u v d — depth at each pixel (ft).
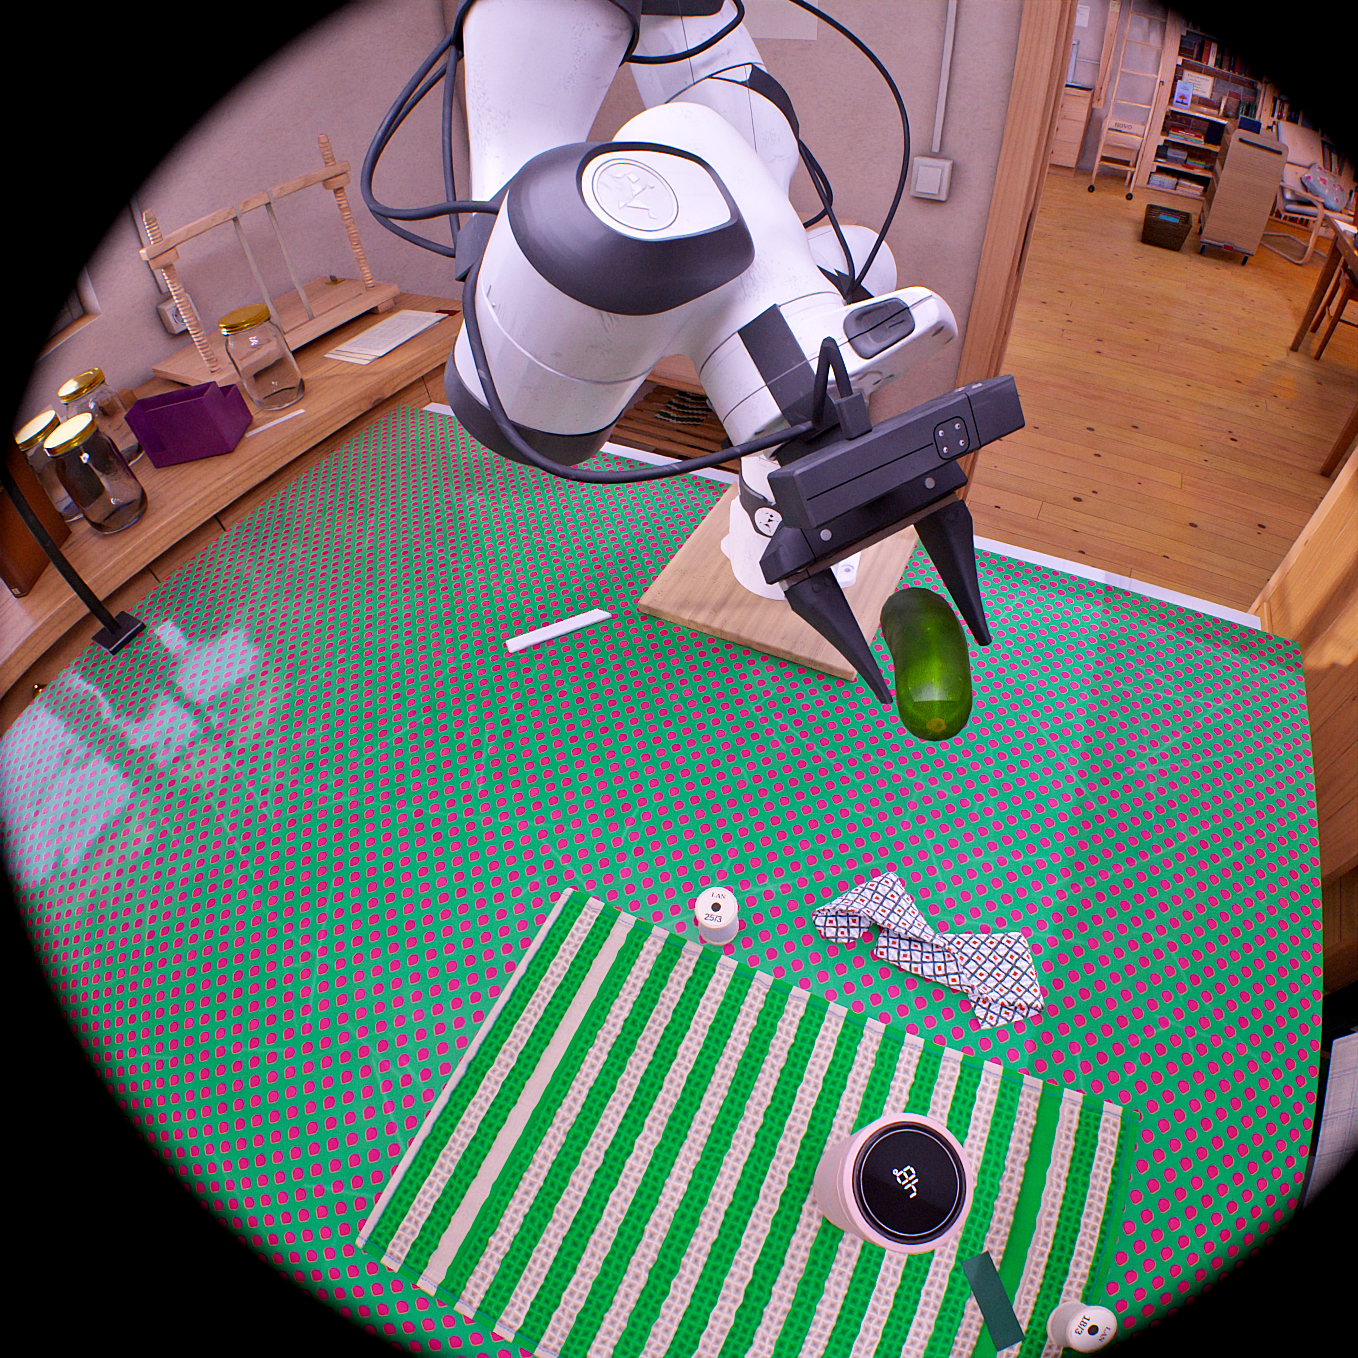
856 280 1.956
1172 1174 1.481
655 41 1.588
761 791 2.232
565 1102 1.632
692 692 2.507
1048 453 8.555
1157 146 18.437
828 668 2.531
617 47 1.143
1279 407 9.589
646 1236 1.438
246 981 1.806
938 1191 0.948
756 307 1.040
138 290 3.881
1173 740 2.342
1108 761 2.291
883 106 4.311
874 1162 0.979
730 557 2.888
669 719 2.428
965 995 1.806
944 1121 1.596
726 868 2.059
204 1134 1.514
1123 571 7.070
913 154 4.460
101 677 2.578
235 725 2.417
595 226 0.826
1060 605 2.791
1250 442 8.866
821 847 2.101
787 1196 1.495
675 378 5.127
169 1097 1.564
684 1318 1.323
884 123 4.390
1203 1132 1.539
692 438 5.678
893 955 1.839
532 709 2.463
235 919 1.929
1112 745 2.334
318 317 4.325
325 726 2.415
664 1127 1.597
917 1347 1.269
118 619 2.754
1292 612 4.982
